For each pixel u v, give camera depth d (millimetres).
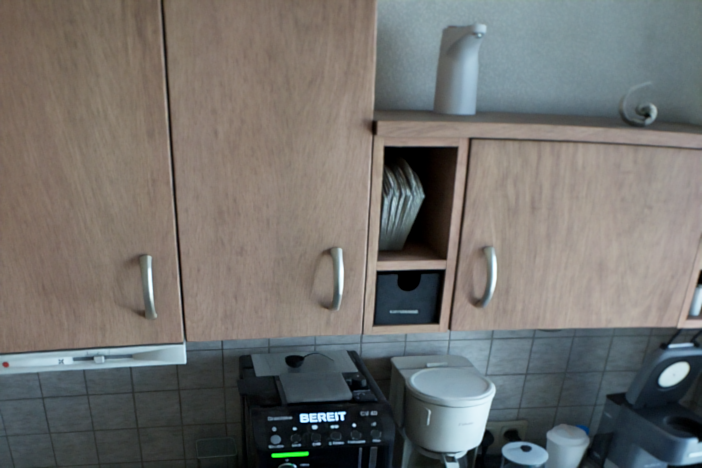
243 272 1134
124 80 951
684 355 1389
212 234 1094
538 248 1146
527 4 1198
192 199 1060
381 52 1240
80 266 1105
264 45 938
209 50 937
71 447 1678
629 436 1502
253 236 1101
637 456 1517
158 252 1103
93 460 1705
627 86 1295
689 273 1189
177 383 1605
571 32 1230
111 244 1089
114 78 948
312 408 1273
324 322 1196
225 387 1622
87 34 910
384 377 1639
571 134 1027
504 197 1092
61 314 1149
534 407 1721
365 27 932
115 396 1610
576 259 1161
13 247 1077
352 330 1209
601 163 1067
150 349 1199
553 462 1626
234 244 1106
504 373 1657
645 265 1175
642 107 1071
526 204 1100
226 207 1071
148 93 964
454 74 1154
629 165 1070
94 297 1137
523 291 1189
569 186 1087
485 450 1738
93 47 921
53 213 1053
